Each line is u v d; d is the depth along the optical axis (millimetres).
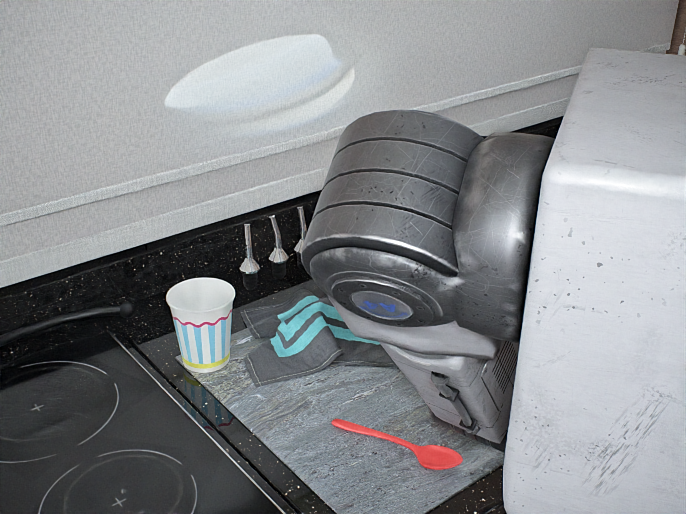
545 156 400
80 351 1009
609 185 288
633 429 329
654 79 390
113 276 1083
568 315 316
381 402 929
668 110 348
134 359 995
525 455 353
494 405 626
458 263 398
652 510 343
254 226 1202
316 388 951
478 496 805
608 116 340
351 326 520
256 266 1064
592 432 336
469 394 571
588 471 346
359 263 409
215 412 916
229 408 918
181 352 978
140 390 942
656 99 362
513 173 394
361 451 857
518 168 396
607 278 303
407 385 957
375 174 417
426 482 818
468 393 569
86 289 1065
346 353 1009
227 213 1177
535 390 336
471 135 429
